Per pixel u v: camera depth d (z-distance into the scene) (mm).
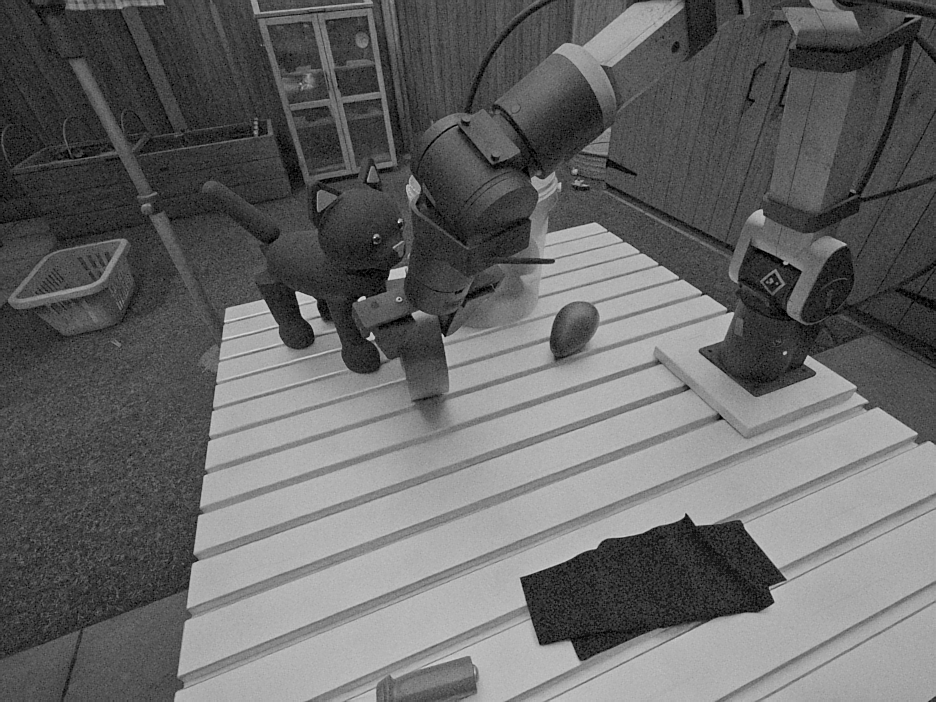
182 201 3188
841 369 1588
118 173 2965
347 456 493
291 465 489
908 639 326
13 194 3365
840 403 502
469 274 288
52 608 1131
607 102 266
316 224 463
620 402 527
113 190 3008
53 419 1674
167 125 3466
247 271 2506
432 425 520
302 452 502
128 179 3003
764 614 345
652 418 505
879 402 1460
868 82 319
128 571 1193
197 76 3359
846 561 371
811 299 420
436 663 335
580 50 259
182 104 3421
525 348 617
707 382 520
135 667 1015
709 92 2090
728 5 261
